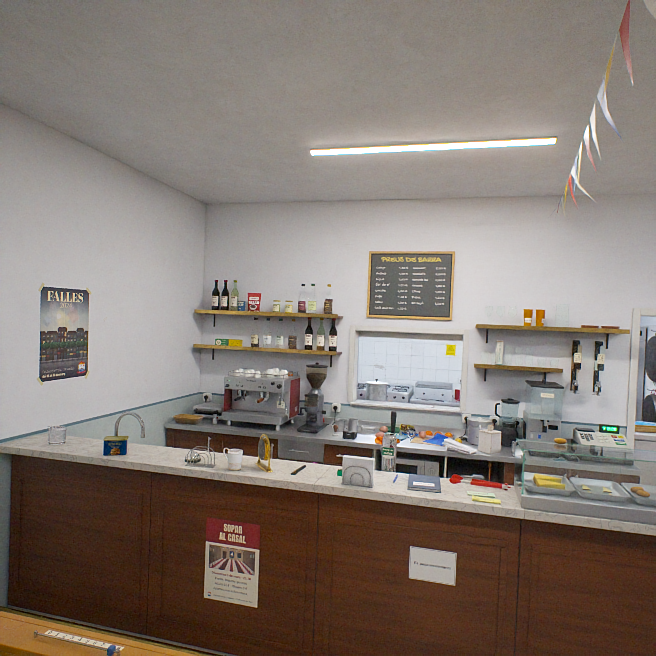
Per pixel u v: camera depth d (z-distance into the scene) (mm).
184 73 2376
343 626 2444
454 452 3842
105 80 2478
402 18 1886
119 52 2210
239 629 2582
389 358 8246
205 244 5044
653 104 2502
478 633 2285
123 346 3900
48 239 3153
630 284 4093
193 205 4810
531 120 2749
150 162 3764
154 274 4251
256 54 2181
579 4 1766
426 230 4498
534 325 4279
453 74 2286
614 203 4117
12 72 2434
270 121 2904
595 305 4159
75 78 2470
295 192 4464
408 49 2095
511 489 2406
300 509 2493
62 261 3271
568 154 3248
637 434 5193
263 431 4290
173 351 4584
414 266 4513
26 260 3002
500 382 4352
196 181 4234
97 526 2791
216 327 5022
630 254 4091
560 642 2199
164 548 2687
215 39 2077
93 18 1964
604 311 4143
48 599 2871
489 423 4069
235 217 4960
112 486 2760
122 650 1432
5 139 2831
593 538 2162
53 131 3154
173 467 2556
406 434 4334
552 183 3891
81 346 3466
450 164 3537
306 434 4240
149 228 4156
